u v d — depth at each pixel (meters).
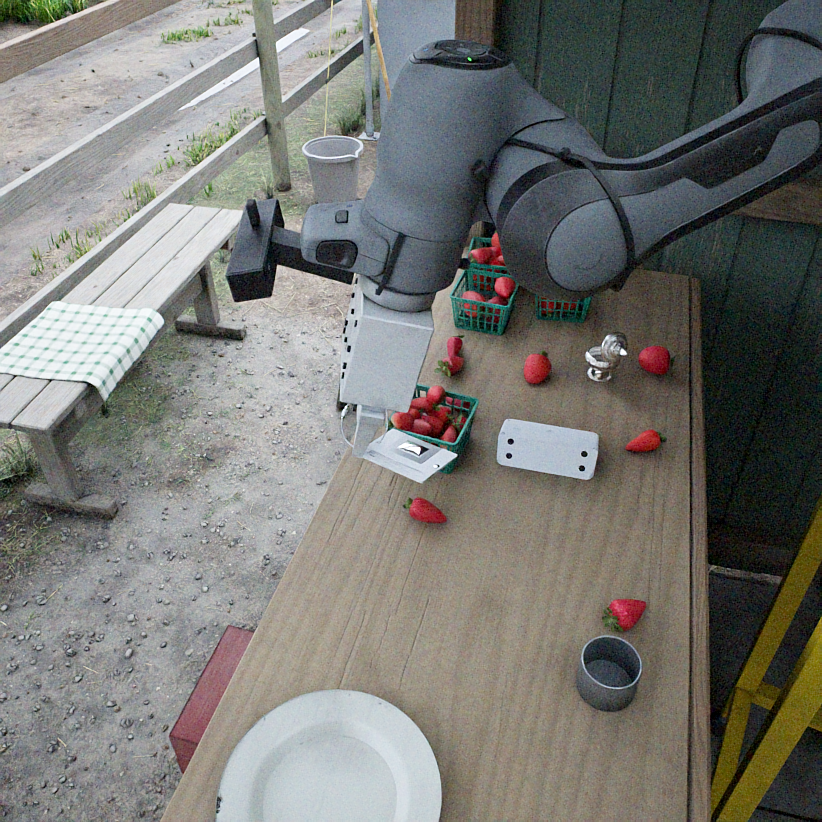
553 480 1.051
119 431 2.499
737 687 1.552
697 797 0.720
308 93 4.172
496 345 1.299
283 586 0.916
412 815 0.695
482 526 0.988
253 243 0.604
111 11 2.506
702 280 1.556
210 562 2.082
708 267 1.536
